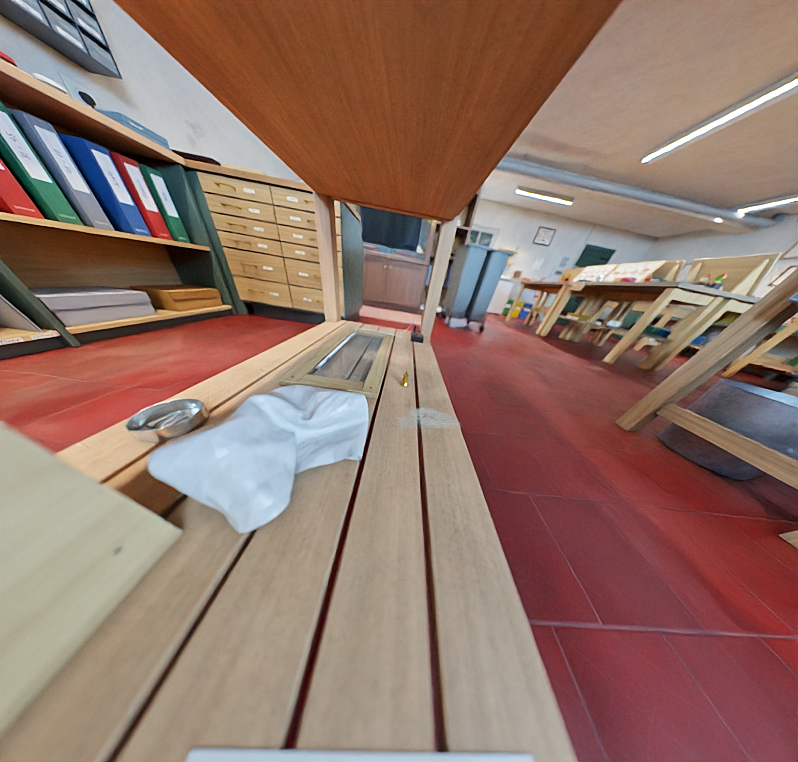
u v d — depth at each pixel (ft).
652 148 6.833
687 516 1.473
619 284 5.938
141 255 3.193
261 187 3.057
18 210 1.810
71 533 0.317
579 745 0.624
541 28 0.500
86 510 0.330
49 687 0.310
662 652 0.833
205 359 2.388
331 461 0.727
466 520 0.645
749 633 0.931
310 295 4.022
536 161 8.517
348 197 1.915
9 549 0.263
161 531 0.453
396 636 0.412
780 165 6.540
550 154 7.977
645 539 1.264
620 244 13.943
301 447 0.776
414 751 0.312
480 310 6.876
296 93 0.828
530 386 3.289
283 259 3.656
